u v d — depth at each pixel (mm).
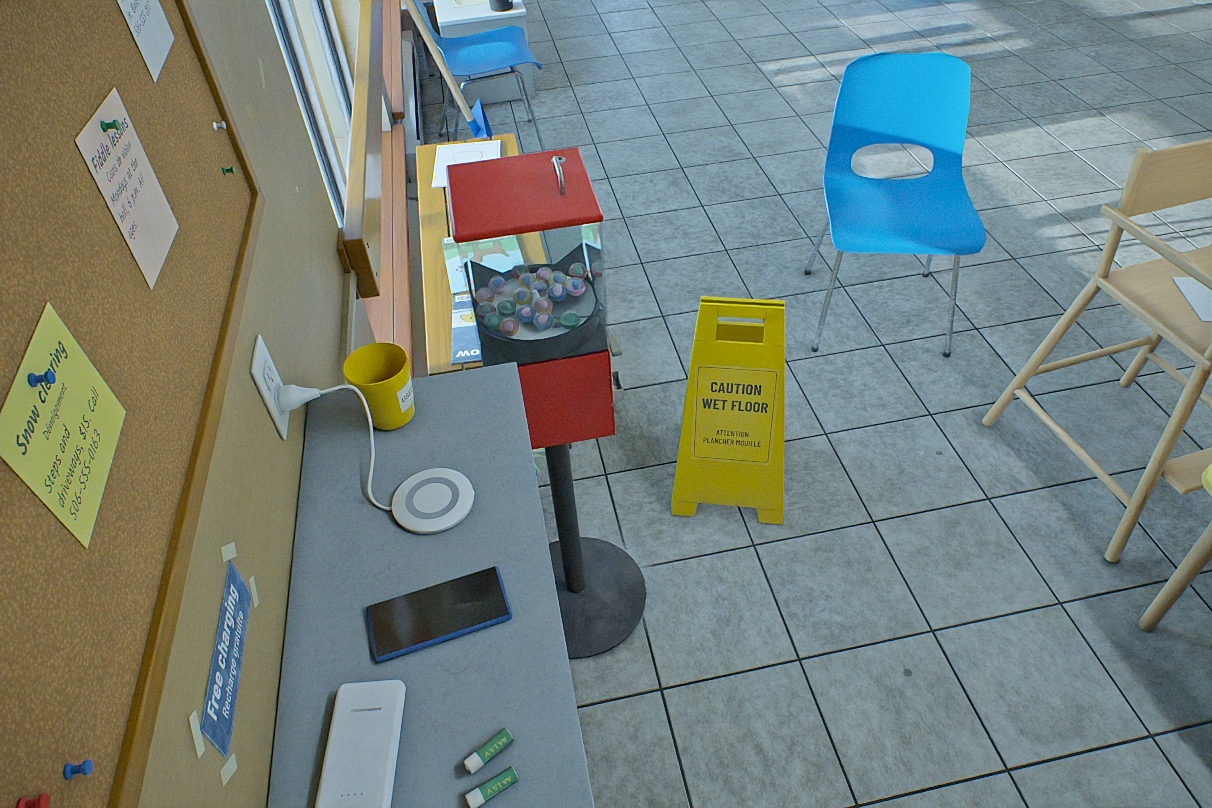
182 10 867
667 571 2041
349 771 764
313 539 980
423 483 1022
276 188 1191
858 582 1993
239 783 713
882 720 1747
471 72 3299
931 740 1712
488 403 1136
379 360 1106
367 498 1022
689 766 1696
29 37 556
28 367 488
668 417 2428
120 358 606
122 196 654
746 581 2010
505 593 906
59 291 538
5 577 436
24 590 450
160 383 666
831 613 1936
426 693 833
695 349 1925
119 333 611
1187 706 1738
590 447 2356
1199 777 1635
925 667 1828
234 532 801
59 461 503
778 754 1705
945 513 2130
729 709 1779
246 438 881
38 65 561
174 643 638
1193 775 1638
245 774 728
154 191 719
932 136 2495
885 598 1958
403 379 1058
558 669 845
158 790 577
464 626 876
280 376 1048
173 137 788
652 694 1812
